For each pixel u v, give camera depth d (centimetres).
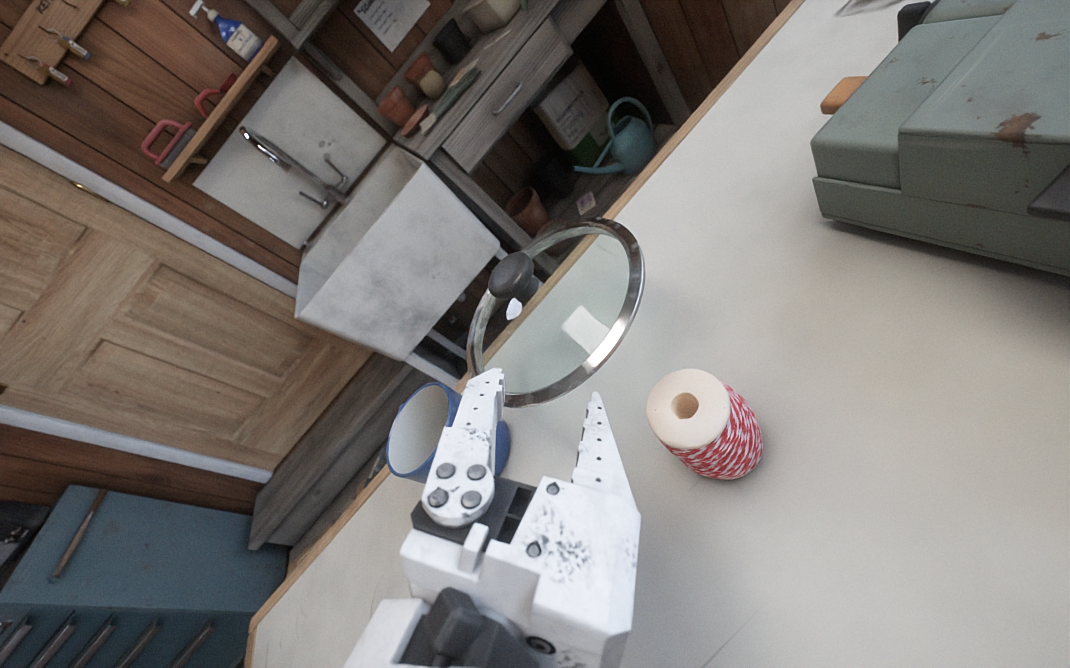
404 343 126.6
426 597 11.2
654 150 148.2
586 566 10.6
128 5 109.1
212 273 145.4
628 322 23.5
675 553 23.8
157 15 112.1
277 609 46.9
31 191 117.0
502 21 114.7
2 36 102.5
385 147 150.9
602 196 156.6
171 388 157.0
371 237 106.4
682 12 117.5
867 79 22.6
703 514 23.9
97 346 141.0
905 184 20.1
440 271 120.5
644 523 25.7
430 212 110.5
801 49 38.3
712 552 22.6
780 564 20.5
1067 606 14.8
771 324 27.0
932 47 21.0
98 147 118.7
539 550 11.0
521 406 25.7
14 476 147.1
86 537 144.8
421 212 109.4
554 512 12.0
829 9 38.6
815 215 28.9
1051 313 18.9
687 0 113.0
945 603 16.6
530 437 35.5
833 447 21.5
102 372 144.8
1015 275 20.4
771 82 38.7
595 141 164.1
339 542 45.8
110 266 132.2
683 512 24.6
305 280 134.0
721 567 22.0
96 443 152.6
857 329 23.6
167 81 118.7
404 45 139.4
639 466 27.8
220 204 137.3
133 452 159.8
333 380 184.5
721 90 42.8
